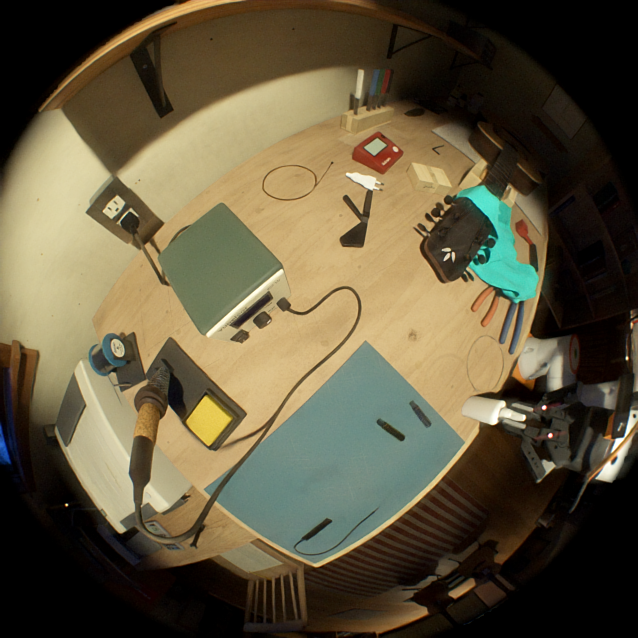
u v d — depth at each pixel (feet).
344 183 1.138
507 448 3.312
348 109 1.351
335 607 2.078
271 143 1.253
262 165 1.177
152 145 0.642
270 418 0.898
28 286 0.382
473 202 0.855
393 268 1.030
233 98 0.722
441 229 0.898
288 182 1.140
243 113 0.868
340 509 0.789
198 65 0.382
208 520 1.173
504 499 2.900
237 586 2.389
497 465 3.233
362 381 0.920
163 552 0.966
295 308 0.992
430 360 0.943
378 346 0.958
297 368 0.941
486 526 2.705
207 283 0.679
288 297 0.964
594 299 1.472
